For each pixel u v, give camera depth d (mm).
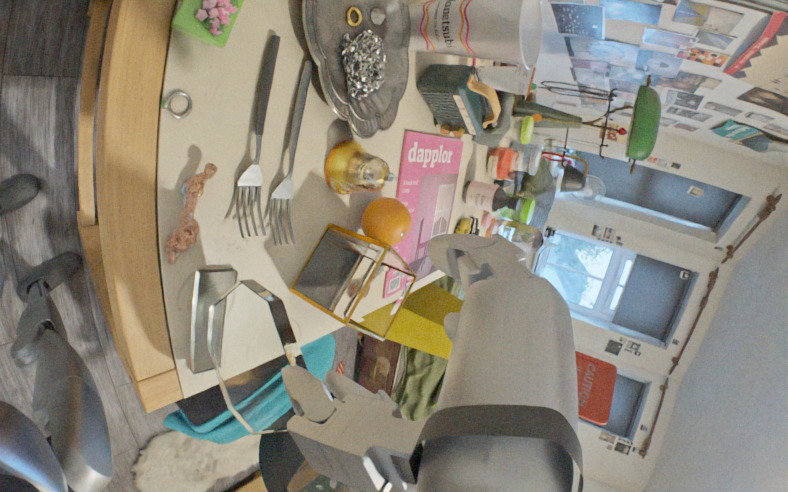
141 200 212
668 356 2230
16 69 385
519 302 95
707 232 1916
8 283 475
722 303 1894
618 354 2493
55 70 467
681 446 1629
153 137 206
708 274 1997
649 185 2005
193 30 183
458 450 65
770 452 766
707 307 2014
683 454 1545
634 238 2342
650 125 713
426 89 461
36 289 495
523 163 943
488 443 63
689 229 1989
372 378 1920
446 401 77
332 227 396
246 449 1304
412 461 72
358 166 360
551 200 1985
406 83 418
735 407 1223
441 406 78
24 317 396
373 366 1898
